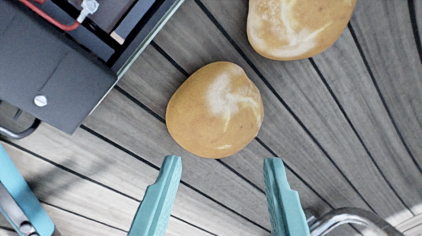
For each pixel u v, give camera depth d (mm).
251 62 272
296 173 395
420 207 576
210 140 237
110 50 177
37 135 246
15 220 253
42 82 155
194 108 228
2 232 294
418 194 544
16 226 257
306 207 453
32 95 157
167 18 216
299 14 199
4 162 228
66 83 159
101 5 152
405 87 361
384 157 442
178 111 236
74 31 165
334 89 326
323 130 360
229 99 225
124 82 244
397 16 294
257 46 231
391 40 310
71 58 153
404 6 290
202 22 235
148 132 280
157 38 231
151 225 133
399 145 435
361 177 455
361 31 291
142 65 240
